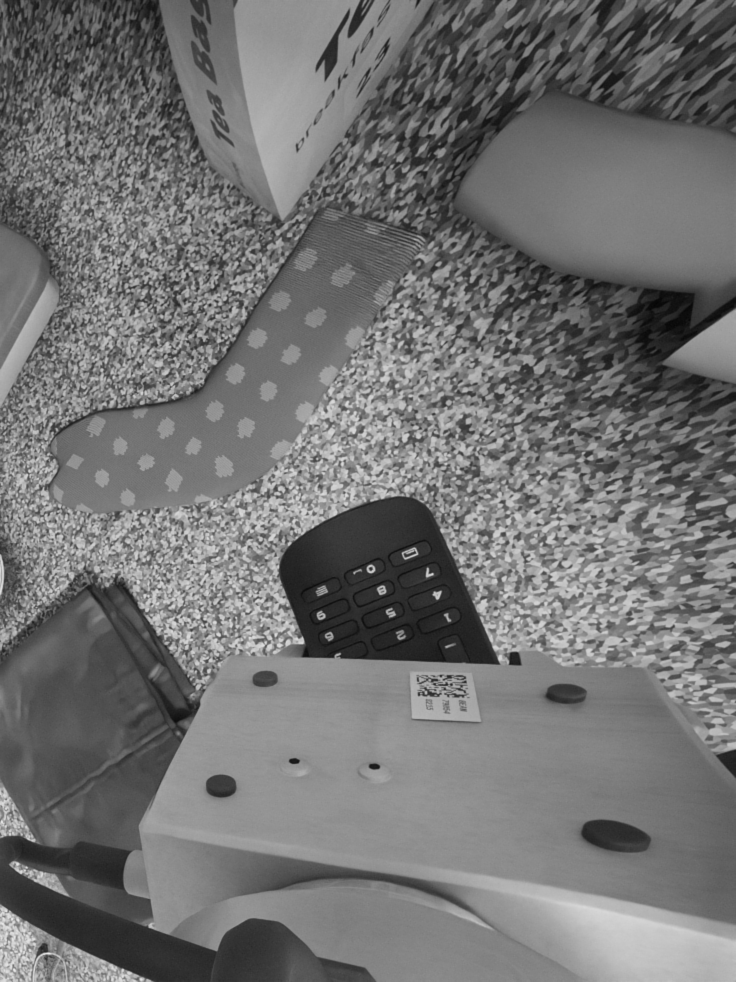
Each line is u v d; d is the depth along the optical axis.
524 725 0.135
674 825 0.108
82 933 0.102
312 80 0.337
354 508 0.217
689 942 0.097
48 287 0.465
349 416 0.388
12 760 0.543
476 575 0.362
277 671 0.175
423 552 0.205
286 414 0.403
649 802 0.113
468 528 0.361
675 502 0.323
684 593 0.324
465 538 0.363
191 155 0.420
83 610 0.489
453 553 0.367
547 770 0.123
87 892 0.519
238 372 0.415
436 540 0.204
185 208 0.426
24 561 0.530
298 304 0.390
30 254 0.439
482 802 0.120
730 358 0.297
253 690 0.170
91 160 0.458
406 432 0.372
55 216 0.478
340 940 0.092
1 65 0.475
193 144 0.419
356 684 0.162
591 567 0.336
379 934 0.091
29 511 0.522
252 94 0.317
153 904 0.147
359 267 0.370
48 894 0.111
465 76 0.355
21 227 0.495
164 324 0.444
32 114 0.479
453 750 0.134
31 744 0.537
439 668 0.160
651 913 0.097
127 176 0.445
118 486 0.471
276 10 0.301
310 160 0.373
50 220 0.481
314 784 0.135
